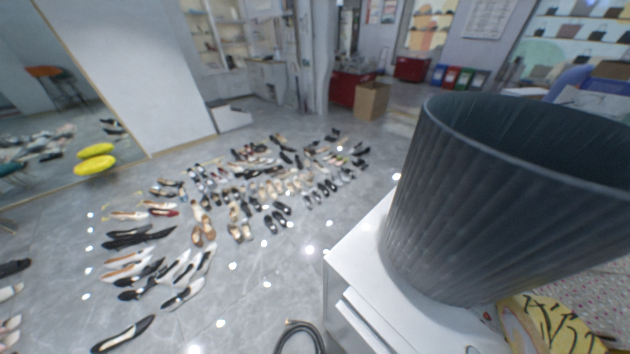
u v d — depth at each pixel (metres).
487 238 0.169
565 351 0.218
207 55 3.658
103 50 1.607
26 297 1.065
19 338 0.908
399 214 0.284
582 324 0.242
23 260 1.213
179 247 1.348
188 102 2.272
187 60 2.433
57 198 1.728
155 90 1.999
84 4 1.417
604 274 0.337
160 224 1.506
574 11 3.475
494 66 4.459
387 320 0.303
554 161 0.254
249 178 1.943
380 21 5.827
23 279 1.145
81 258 1.268
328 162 2.218
